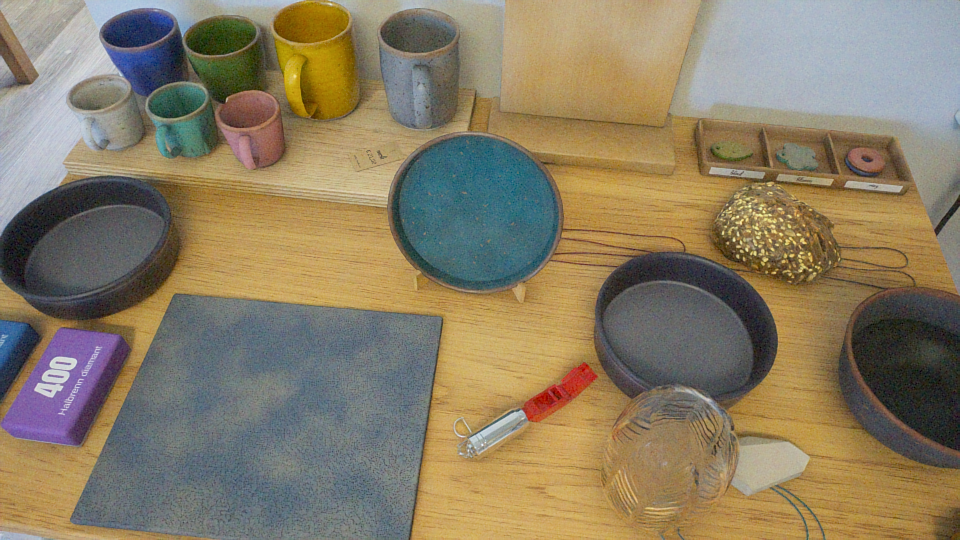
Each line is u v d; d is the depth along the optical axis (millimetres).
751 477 488
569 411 530
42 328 571
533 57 673
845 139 723
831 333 579
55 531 469
